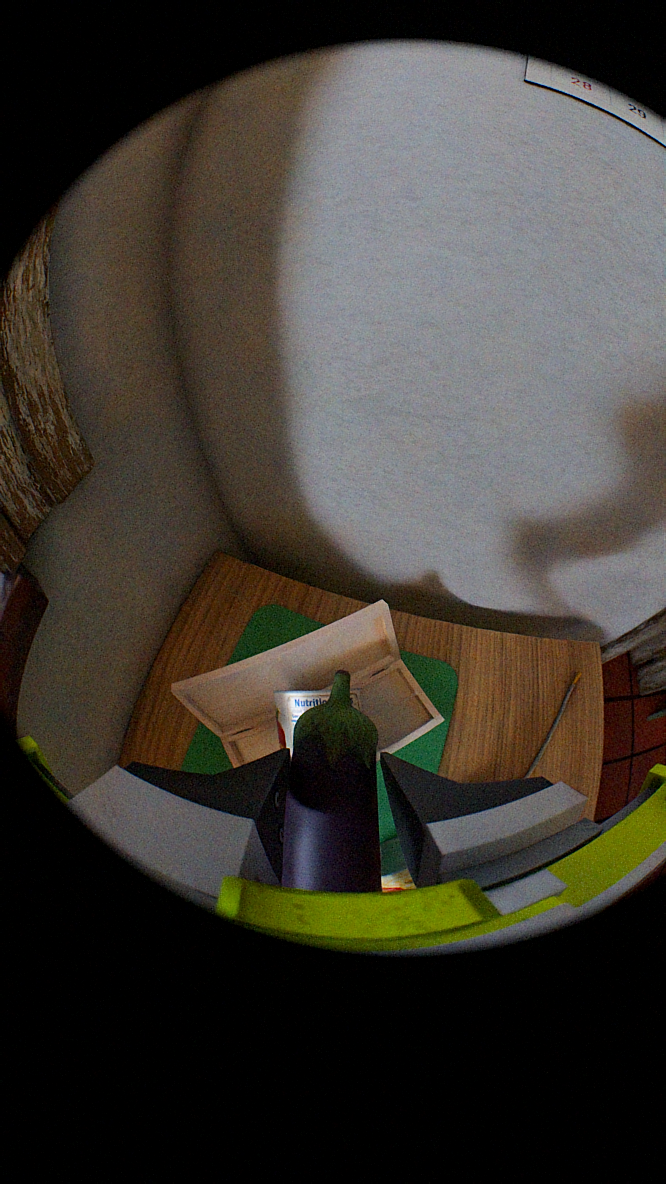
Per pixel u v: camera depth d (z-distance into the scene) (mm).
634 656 1106
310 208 116
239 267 148
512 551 309
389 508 300
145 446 202
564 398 181
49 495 87
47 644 72
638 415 170
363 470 270
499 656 324
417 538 325
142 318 143
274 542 406
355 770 65
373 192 107
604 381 163
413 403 213
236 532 417
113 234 58
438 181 97
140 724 158
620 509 235
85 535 139
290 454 275
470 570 349
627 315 125
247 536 416
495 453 228
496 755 229
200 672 241
